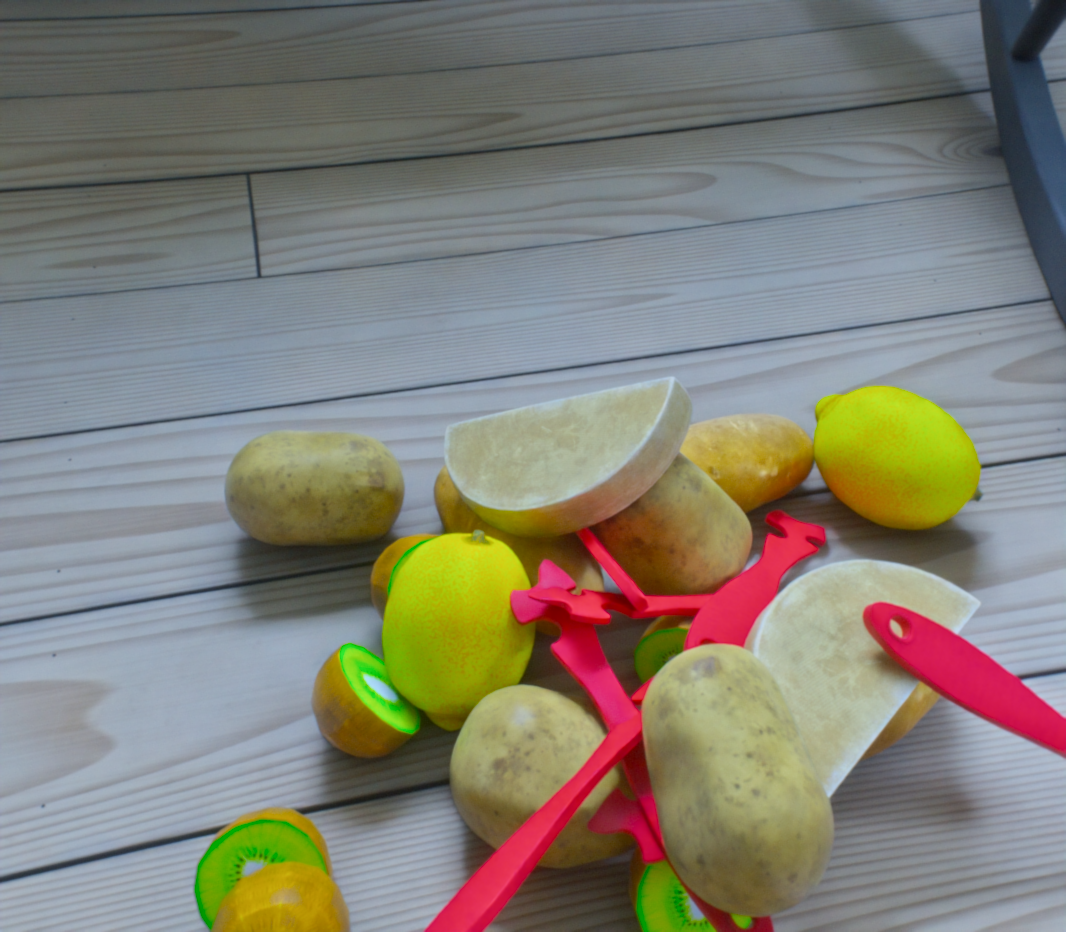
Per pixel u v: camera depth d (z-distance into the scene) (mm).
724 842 421
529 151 991
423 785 565
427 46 1120
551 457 584
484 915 432
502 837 508
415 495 701
